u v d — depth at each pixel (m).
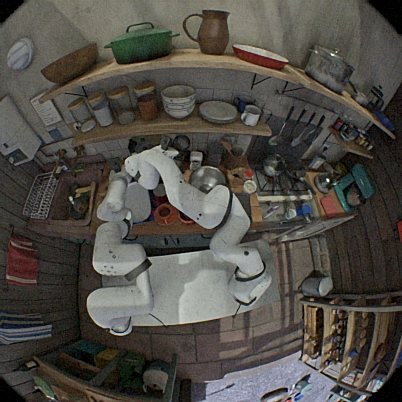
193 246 1.600
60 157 0.883
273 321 1.321
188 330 1.296
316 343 1.003
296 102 0.705
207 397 0.821
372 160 0.763
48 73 0.253
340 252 1.180
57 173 1.057
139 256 0.348
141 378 0.786
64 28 0.200
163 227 0.901
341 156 1.129
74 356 0.791
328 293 1.109
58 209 0.972
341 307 0.762
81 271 1.495
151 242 1.292
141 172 0.485
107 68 0.364
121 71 0.361
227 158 1.015
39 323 0.597
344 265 1.087
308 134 0.853
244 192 1.024
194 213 0.418
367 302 0.636
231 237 0.443
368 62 0.247
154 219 0.917
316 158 1.032
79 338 1.043
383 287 0.514
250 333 1.270
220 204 0.418
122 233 0.457
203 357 1.137
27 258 0.711
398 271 0.402
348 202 0.965
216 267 0.841
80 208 1.029
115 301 0.276
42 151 0.839
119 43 0.278
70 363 0.573
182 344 1.213
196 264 0.846
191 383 0.920
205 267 0.840
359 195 0.862
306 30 0.286
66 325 0.951
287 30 0.323
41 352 0.421
